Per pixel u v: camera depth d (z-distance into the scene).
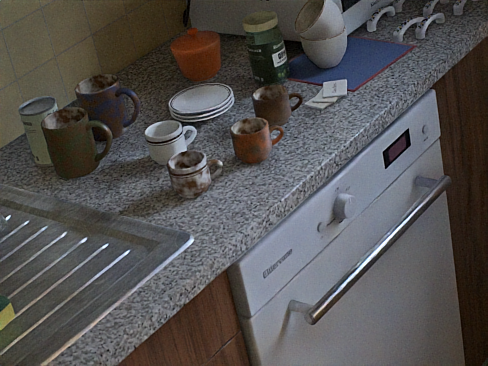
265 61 1.952
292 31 2.109
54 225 1.711
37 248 1.660
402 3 2.183
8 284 1.586
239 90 2.003
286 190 1.656
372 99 1.865
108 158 1.868
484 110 2.198
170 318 1.539
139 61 2.223
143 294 1.489
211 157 1.797
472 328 2.325
